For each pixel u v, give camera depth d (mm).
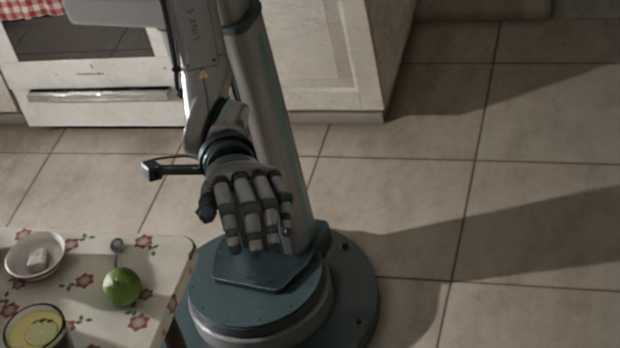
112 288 1446
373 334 2279
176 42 1222
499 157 2574
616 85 2645
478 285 2297
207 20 1208
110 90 2911
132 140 3052
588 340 2104
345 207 2599
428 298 2312
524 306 2217
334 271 2387
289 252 2302
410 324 2273
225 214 1020
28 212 2943
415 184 2589
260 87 1992
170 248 1543
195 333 2369
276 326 2215
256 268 2308
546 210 2401
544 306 2201
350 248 2426
